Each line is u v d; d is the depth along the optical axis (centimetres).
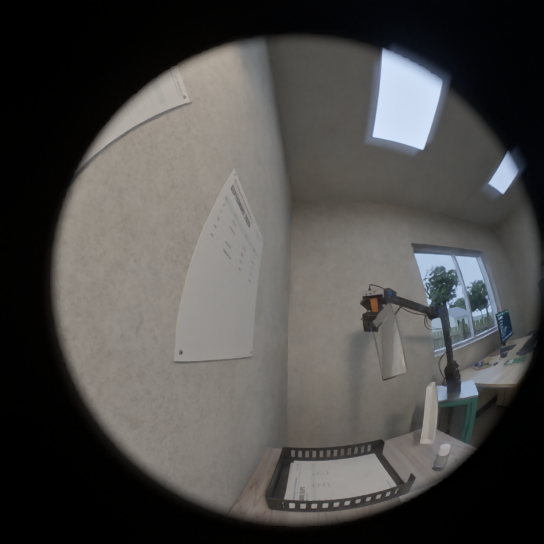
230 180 29.5
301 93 63.7
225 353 27.6
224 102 18.4
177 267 17.3
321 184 149.7
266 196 61.3
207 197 22.7
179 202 16.3
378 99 57.9
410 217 154.5
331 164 126.5
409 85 35.9
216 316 26.1
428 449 19.8
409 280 123.8
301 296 126.4
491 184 76.8
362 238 144.8
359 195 159.1
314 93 63.3
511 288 97.2
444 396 49.0
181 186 16.0
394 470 16.9
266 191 61.0
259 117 41.2
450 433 45.3
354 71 40.2
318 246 144.1
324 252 141.1
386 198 157.1
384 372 38.3
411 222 151.2
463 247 133.3
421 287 120.0
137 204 9.7
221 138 22.5
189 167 16.5
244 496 12.0
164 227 14.4
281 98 67.5
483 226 147.7
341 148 109.3
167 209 14.4
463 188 107.8
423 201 148.3
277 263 84.6
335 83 53.2
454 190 116.6
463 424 38.7
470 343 87.7
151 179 10.6
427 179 118.2
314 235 149.6
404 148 94.8
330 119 84.1
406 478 12.1
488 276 119.0
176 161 13.6
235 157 30.4
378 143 97.7
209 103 14.5
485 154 51.6
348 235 147.2
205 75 8.9
